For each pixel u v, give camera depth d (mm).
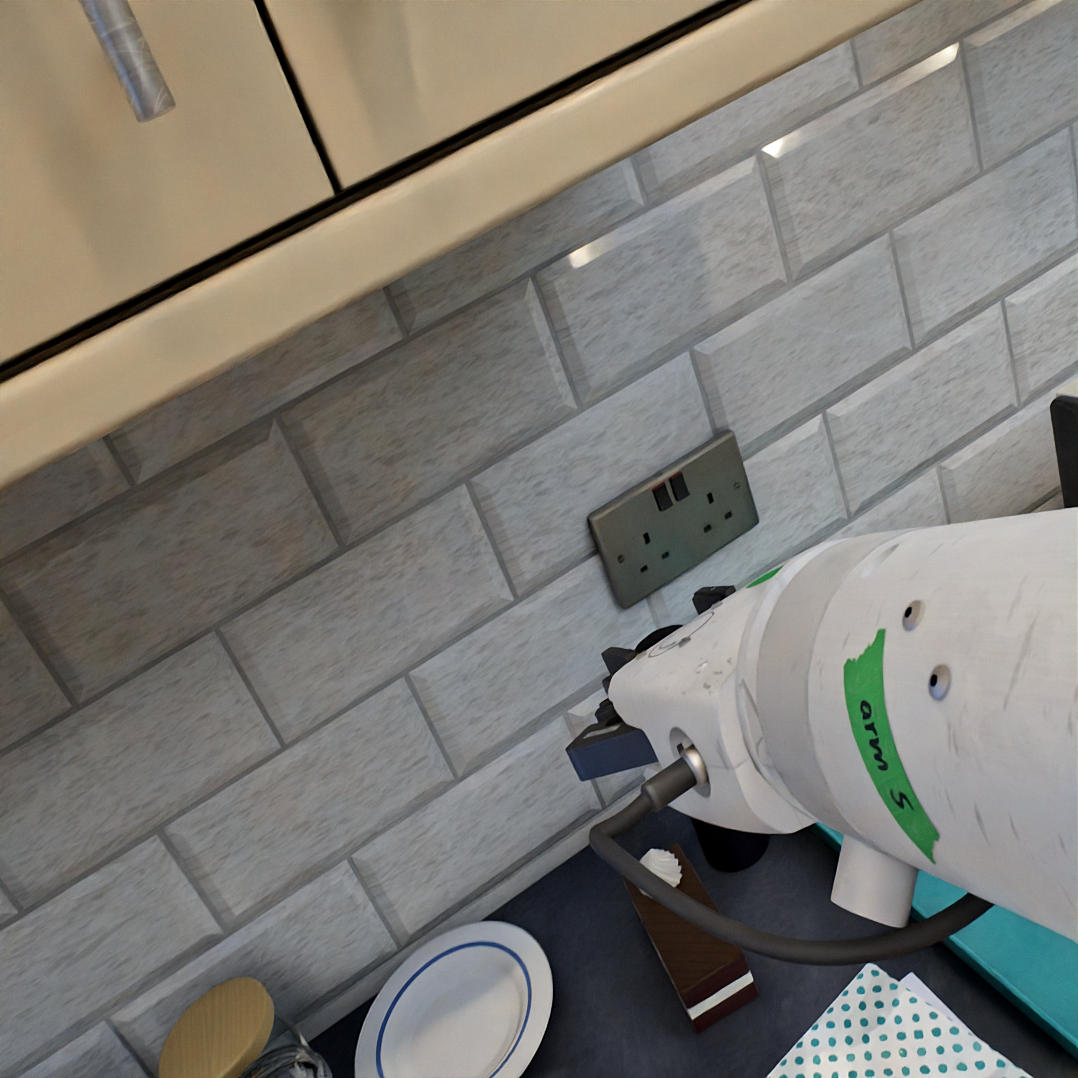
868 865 231
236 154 318
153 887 722
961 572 182
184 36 304
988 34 810
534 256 710
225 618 694
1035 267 894
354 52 324
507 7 339
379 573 726
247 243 355
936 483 918
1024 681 152
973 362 894
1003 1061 576
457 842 815
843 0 375
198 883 739
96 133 302
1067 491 836
